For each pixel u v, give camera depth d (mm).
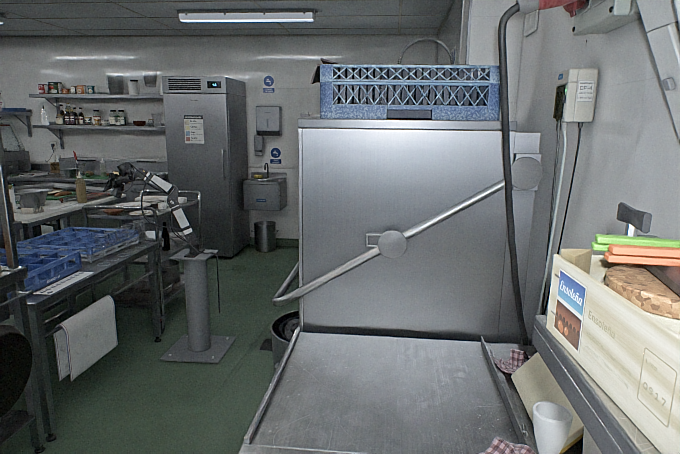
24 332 2173
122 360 3211
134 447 2358
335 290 1459
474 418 1045
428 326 1454
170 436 2443
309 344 1384
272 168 6040
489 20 1835
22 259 2631
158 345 3433
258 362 3208
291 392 1137
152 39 5853
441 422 1029
